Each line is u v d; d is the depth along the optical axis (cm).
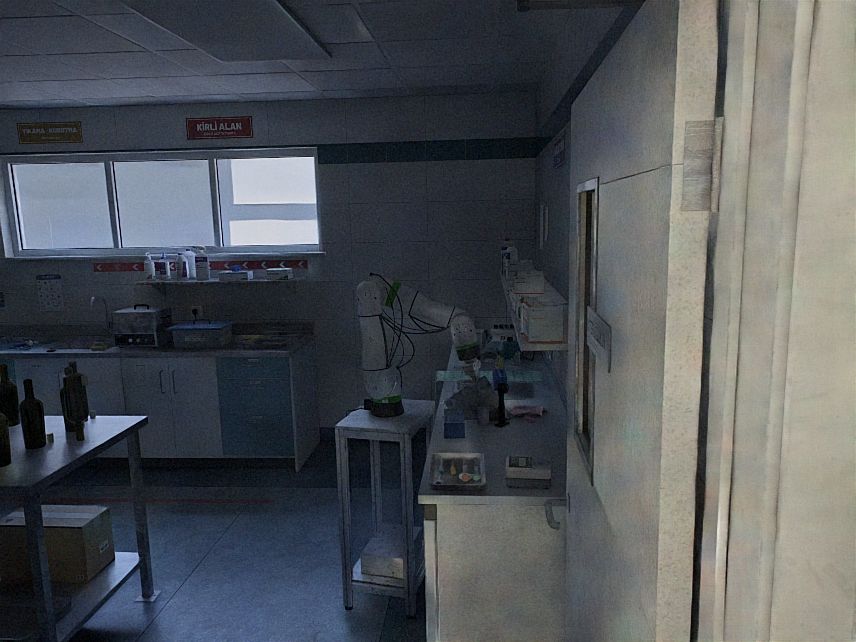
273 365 453.3
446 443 259.7
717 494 68.3
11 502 428.0
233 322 484.9
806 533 58.9
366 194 491.7
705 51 68.6
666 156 73.0
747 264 62.9
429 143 481.7
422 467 468.3
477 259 493.2
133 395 465.4
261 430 462.2
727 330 65.0
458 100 475.0
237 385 457.9
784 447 58.2
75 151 504.1
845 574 59.3
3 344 496.0
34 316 529.5
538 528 210.8
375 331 274.4
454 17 292.2
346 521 292.7
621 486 100.4
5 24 291.7
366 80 421.2
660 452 76.5
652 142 79.4
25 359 467.3
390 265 499.3
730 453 67.0
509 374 368.9
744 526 64.4
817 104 52.9
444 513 212.6
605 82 112.5
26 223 530.6
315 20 292.2
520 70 402.7
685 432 75.6
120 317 466.9
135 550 360.8
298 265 504.9
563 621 215.6
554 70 350.0
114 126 498.4
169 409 465.1
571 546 167.9
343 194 493.1
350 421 291.5
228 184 512.0
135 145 499.6
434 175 485.3
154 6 263.3
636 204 88.4
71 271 520.6
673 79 70.2
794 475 58.1
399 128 481.7
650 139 80.4
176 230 521.6
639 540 88.2
